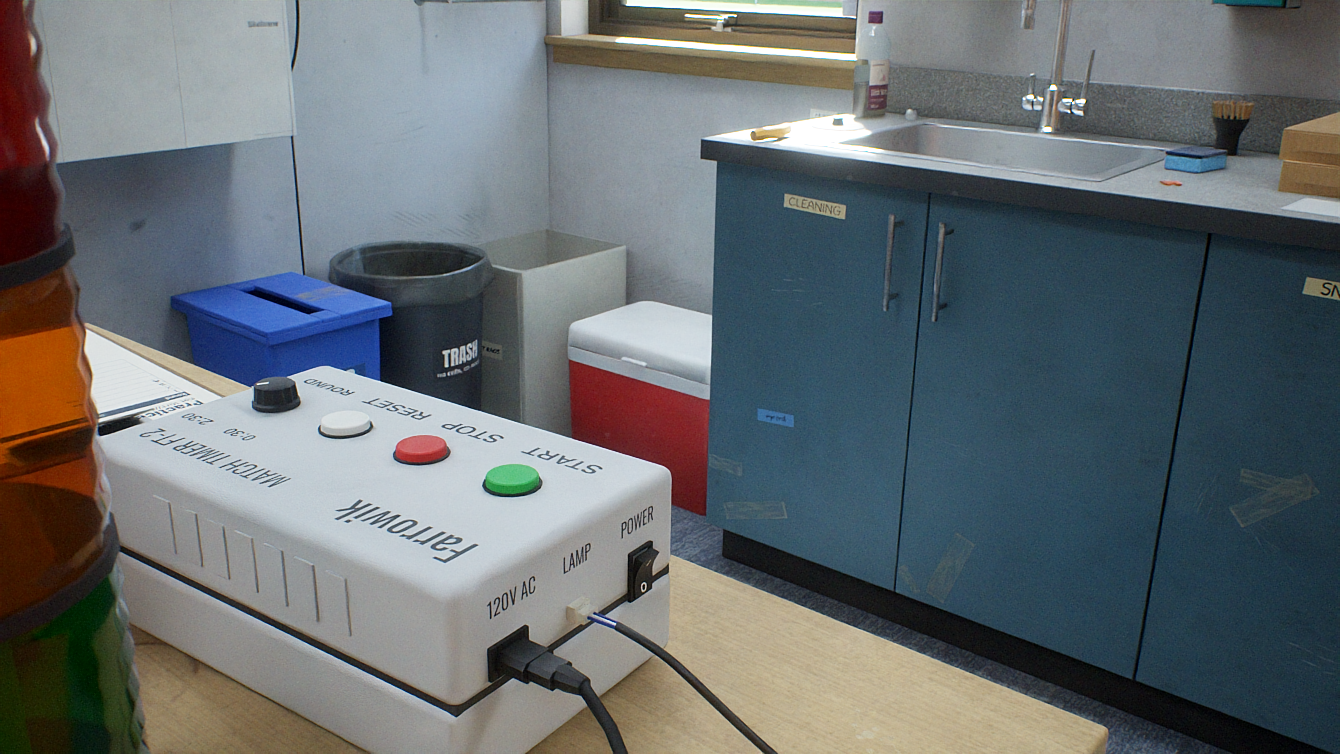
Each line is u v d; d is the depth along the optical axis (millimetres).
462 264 2907
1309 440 1731
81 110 2084
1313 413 1718
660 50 2972
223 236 2613
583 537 516
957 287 2022
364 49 2788
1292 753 1922
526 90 3216
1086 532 1985
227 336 2437
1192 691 1938
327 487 538
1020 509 2052
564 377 3102
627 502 540
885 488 2216
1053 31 2384
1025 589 2084
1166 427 1857
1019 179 1868
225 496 529
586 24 3268
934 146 2455
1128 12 2287
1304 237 1625
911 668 597
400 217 2980
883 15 2605
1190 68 2242
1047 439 1988
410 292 2627
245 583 530
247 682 554
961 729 550
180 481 545
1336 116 1949
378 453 575
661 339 2808
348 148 2814
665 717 555
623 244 3252
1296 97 2134
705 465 2740
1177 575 1906
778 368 2303
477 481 546
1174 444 1869
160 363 1002
